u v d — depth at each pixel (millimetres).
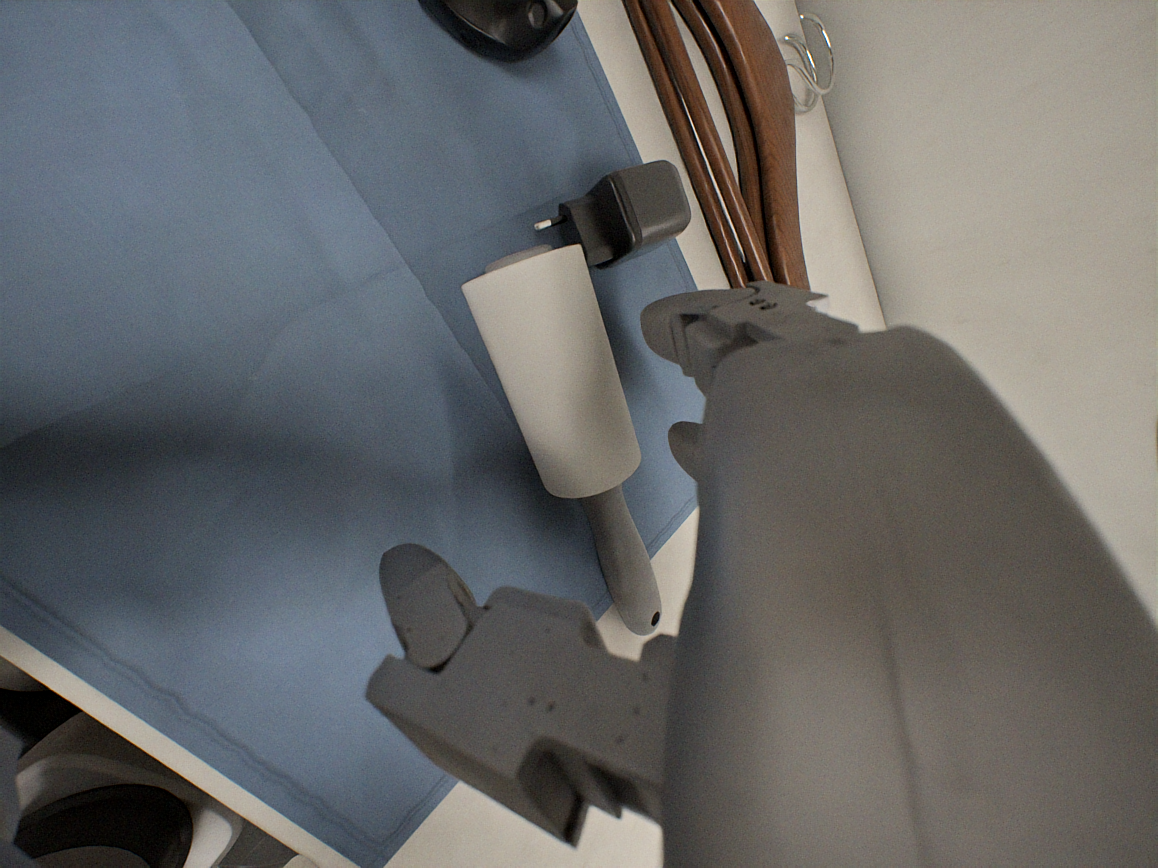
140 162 129
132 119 128
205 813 239
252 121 143
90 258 123
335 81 156
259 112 144
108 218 125
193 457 136
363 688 164
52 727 238
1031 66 259
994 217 310
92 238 123
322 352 155
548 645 62
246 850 286
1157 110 236
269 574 147
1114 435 334
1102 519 375
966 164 305
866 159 346
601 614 226
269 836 293
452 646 67
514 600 75
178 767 136
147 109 129
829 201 349
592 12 219
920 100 303
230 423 141
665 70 232
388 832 170
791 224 272
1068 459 367
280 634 149
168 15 132
